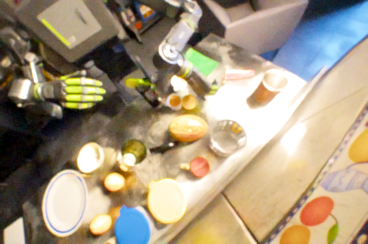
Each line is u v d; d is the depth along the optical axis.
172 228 0.370
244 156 0.405
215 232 0.203
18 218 0.556
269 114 0.482
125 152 0.526
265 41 1.102
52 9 0.388
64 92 0.321
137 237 0.362
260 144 0.365
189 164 0.483
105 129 0.629
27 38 0.414
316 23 1.577
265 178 0.221
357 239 0.056
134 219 0.383
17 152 1.529
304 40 1.524
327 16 1.578
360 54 0.251
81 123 1.844
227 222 0.200
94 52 0.608
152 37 2.193
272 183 0.186
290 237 0.090
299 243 0.080
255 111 0.499
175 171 0.485
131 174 0.518
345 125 0.137
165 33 2.155
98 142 0.611
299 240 0.082
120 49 0.736
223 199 0.321
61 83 0.315
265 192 0.182
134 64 0.978
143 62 2.008
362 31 1.382
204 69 0.617
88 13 0.447
